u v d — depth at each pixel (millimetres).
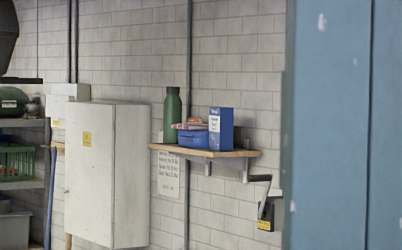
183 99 4427
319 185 1140
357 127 1165
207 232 4263
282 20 3764
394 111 1194
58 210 5696
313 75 1127
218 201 4182
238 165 3959
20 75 6198
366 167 1176
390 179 1197
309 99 1126
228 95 4102
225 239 4138
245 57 3988
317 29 1126
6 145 6060
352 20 1152
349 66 1153
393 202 1201
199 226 4321
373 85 1175
